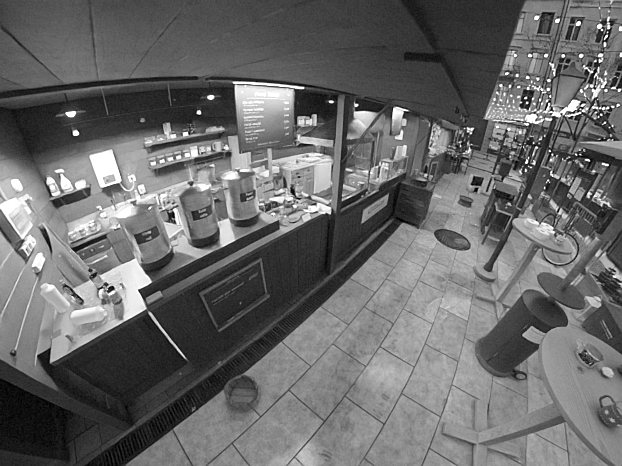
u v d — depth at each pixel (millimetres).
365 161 5827
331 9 177
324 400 1399
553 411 591
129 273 1224
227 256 1458
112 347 958
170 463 893
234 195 1463
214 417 1217
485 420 1083
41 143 1314
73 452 764
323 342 1867
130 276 1200
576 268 918
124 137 1992
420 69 333
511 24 118
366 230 3332
